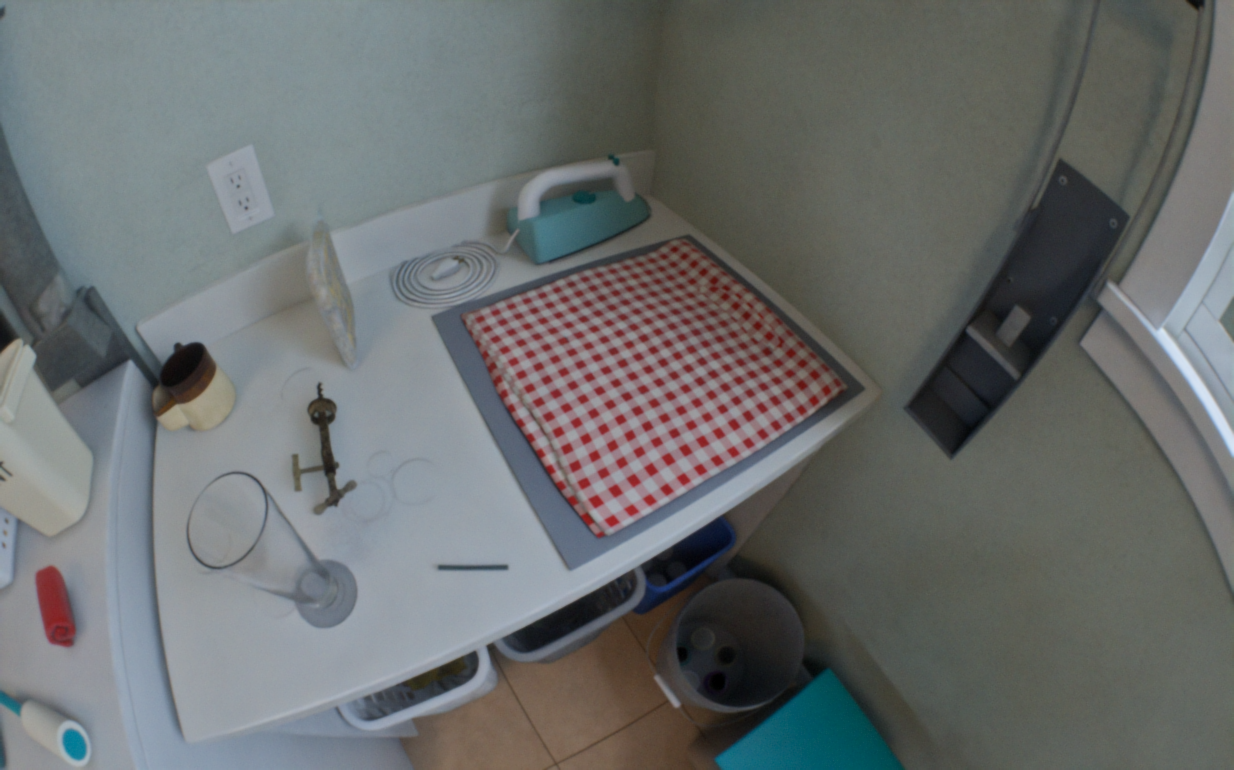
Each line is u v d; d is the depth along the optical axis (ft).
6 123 0.565
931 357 1.742
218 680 1.079
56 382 1.289
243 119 1.511
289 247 2.096
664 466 1.713
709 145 2.437
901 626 2.342
